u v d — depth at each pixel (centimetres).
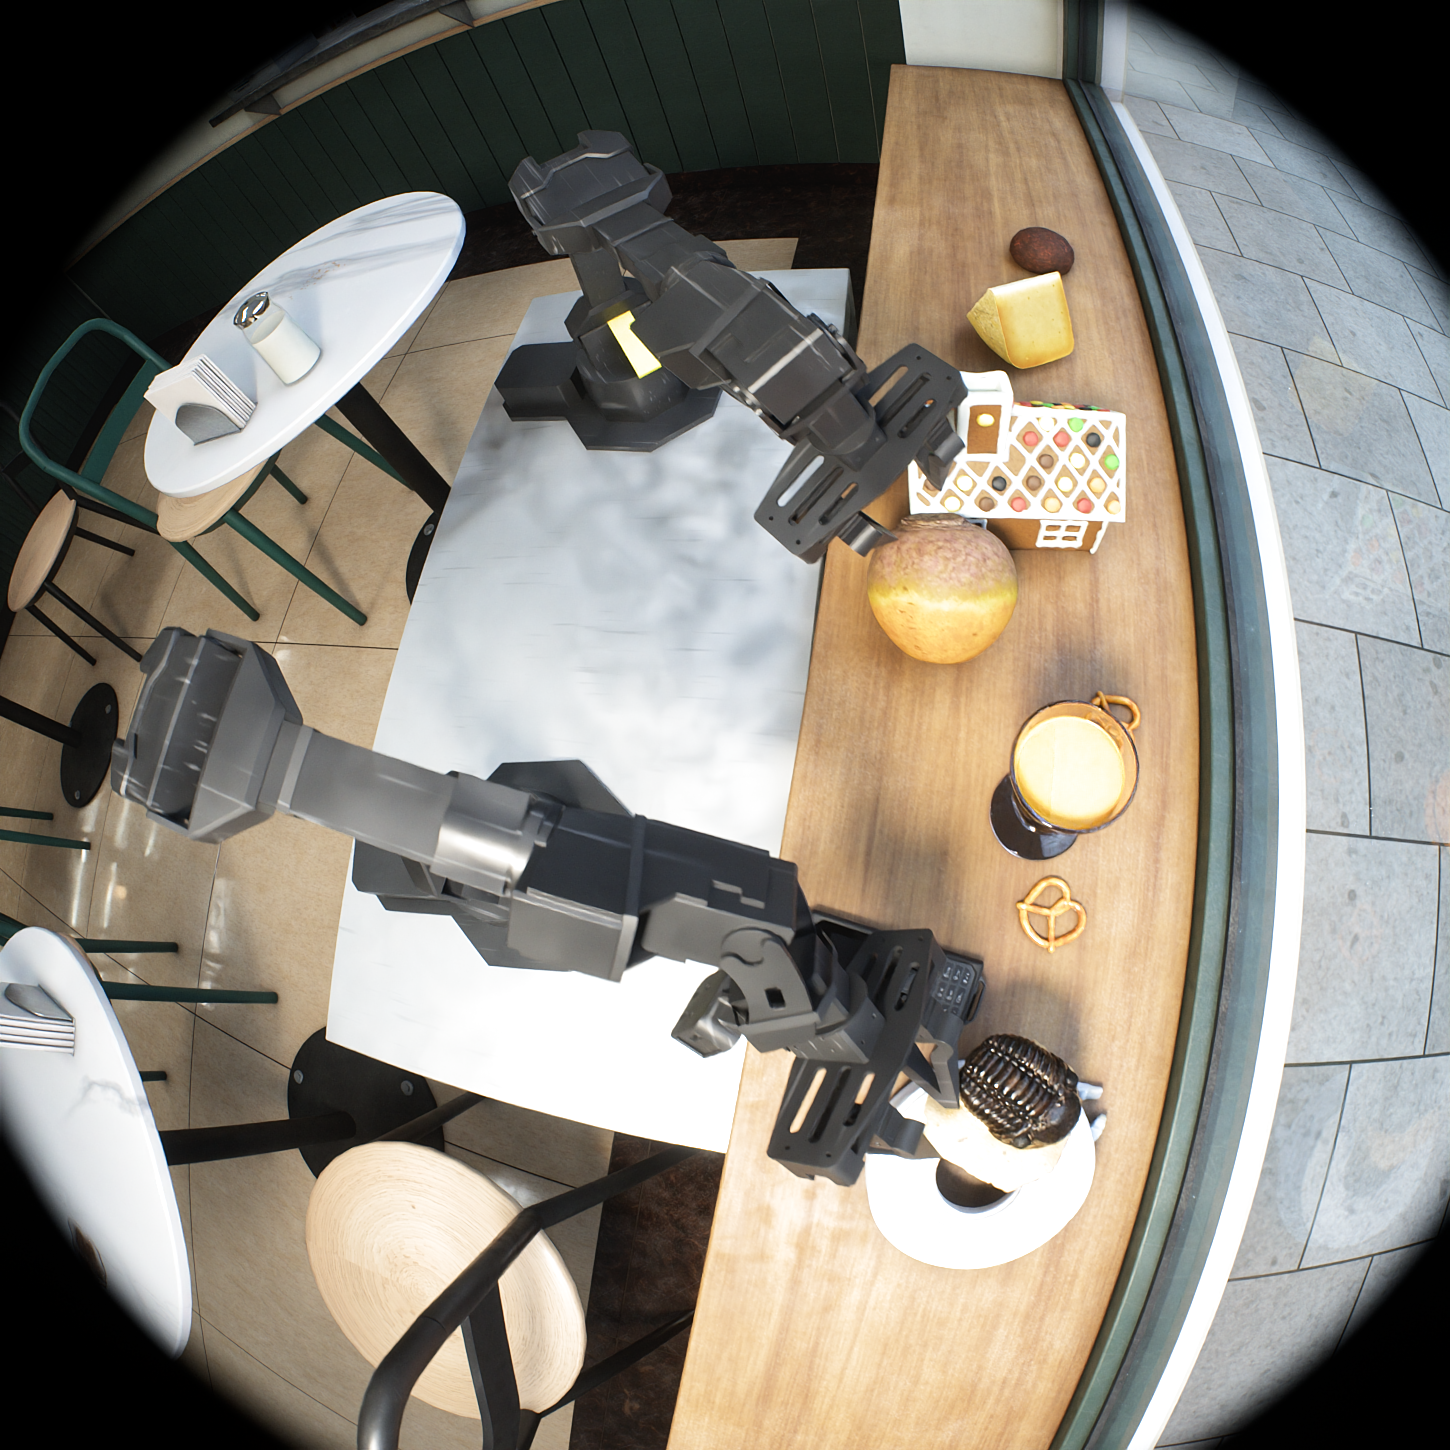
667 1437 90.1
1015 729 59.9
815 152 157.2
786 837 60.8
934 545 53.1
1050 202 78.6
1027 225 77.5
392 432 107.9
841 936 56.5
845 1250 50.1
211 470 71.4
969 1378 44.0
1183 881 53.6
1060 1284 45.6
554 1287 62.6
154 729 29.7
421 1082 116.5
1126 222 72.4
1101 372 68.5
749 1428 45.4
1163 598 60.5
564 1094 64.6
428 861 30.6
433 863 30.4
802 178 167.5
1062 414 52.7
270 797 30.0
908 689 62.5
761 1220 52.0
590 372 79.0
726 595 76.1
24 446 79.4
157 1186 46.3
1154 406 66.3
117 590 181.4
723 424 83.0
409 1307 63.7
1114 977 52.7
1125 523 63.1
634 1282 101.5
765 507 44.4
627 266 40.5
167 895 141.1
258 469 109.8
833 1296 48.9
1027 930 54.7
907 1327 46.8
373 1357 61.5
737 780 70.4
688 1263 101.4
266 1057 124.5
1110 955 53.2
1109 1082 50.3
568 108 146.2
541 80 135.4
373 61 118.9
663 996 65.8
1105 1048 51.2
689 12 113.2
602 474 84.0
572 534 82.1
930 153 85.7
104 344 212.1
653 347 34.9
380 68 122.1
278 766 30.4
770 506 44.2
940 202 81.1
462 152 160.3
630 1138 109.4
